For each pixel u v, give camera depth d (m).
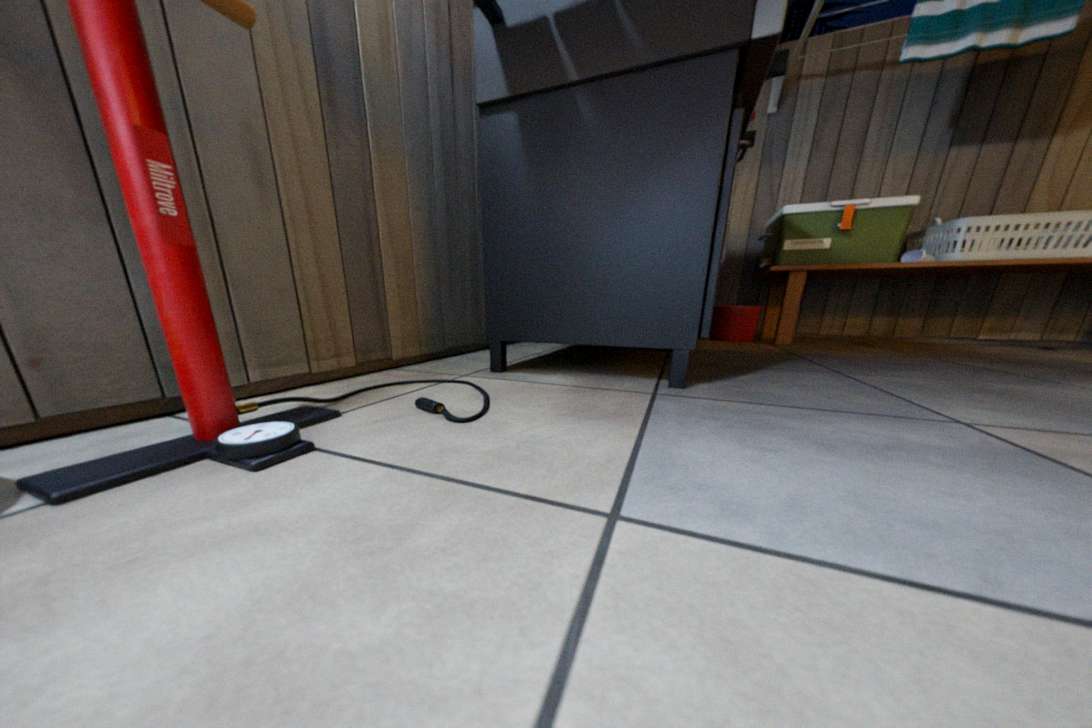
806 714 0.129
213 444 0.349
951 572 0.200
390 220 0.771
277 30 0.530
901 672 0.144
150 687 0.136
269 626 0.163
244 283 0.530
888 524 0.245
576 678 0.141
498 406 0.526
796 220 1.427
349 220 0.681
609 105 0.579
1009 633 0.162
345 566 0.200
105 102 0.272
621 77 0.563
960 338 1.623
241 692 0.135
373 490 0.283
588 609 0.174
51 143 0.360
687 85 0.534
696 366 0.910
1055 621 0.169
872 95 1.516
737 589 0.186
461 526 0.238
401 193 0.791
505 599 0.179
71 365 0.389
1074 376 0.818
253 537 0.225
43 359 0.371
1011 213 1.455
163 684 0.137
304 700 0.132
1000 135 1.412
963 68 1.403
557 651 0.152
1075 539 0.231
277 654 0.150
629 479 0.307
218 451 0.317
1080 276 1.428
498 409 0.511
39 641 0.154
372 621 0.166
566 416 0.481
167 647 0.152
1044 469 0.333
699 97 0.532
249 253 0.532
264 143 0.533
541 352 1.170
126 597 0.178
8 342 0.351
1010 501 0.276
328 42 0.604
